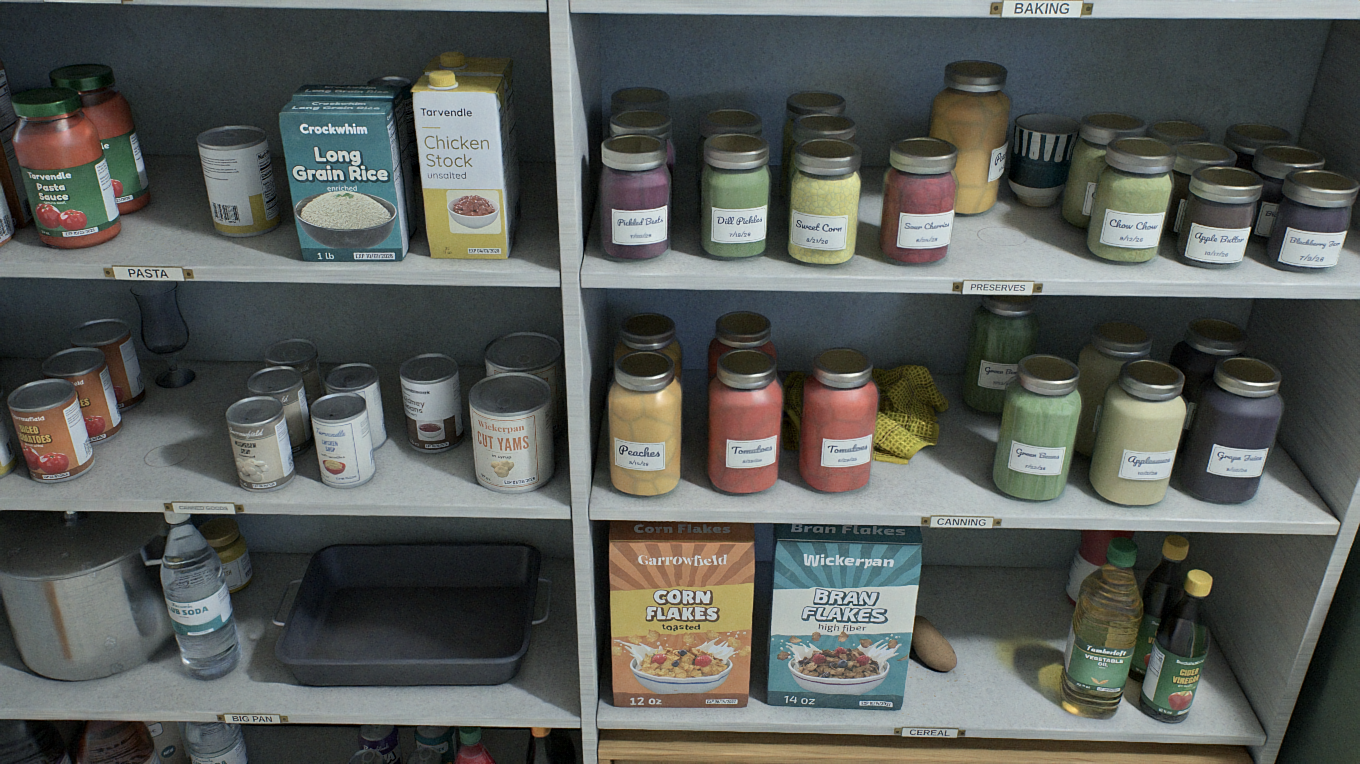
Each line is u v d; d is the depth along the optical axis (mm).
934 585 1933
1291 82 1574
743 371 1452
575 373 1400
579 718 1681
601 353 1667
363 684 1724
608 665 1770
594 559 1612
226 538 1858
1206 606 1868
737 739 1728
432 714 1685
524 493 1523
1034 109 1598
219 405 1702
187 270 1346
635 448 1470
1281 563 1634
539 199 1524
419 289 1750
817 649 1644
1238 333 1546
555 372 1591
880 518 1497
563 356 1801
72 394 1515
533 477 1521
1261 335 1702
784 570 1580
